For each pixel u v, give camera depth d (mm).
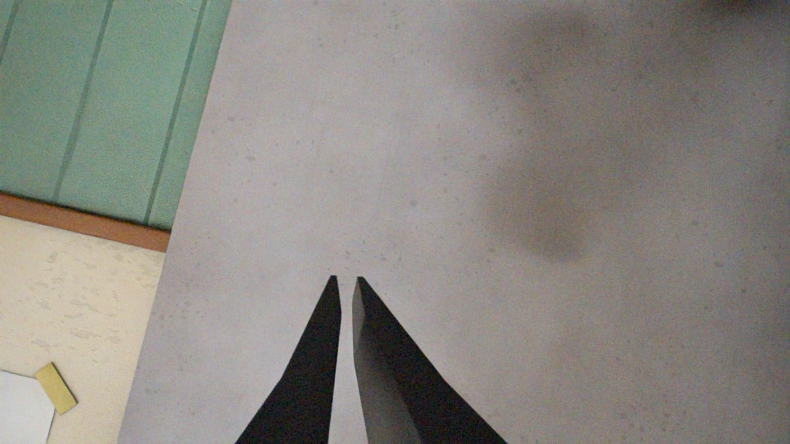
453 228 526
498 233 526
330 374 111
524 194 530
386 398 118
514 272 522
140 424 507
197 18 580
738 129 537
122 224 548
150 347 514
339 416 508
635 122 537
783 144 535
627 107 539
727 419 509
